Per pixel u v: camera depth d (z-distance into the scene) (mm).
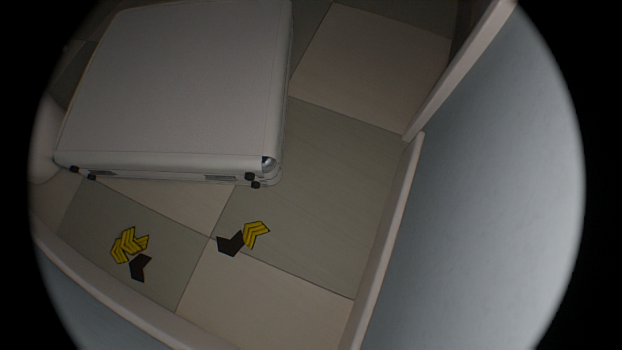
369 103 473
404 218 316
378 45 519
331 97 478
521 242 110
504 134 157
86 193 424
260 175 365
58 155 343
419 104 473
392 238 315
